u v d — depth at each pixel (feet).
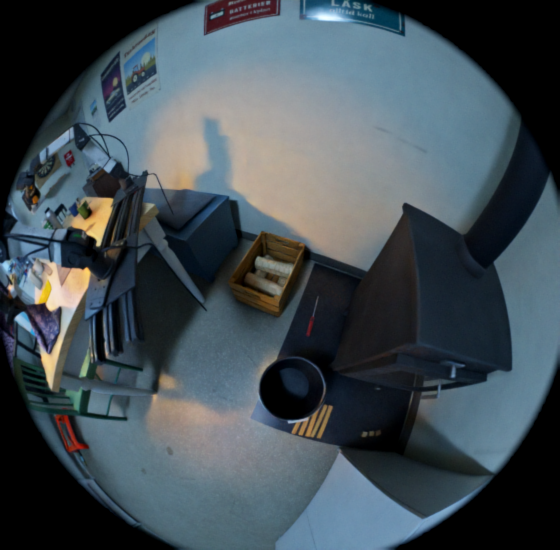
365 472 1.114
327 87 1.304
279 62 1.102
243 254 4.355
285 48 0.875
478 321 0.738
